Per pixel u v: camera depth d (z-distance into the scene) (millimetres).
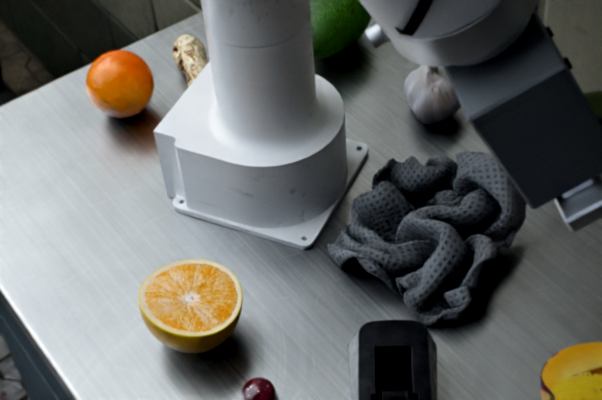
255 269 864
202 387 788
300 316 828
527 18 462
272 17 767
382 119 979
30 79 2449
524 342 796
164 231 900
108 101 967
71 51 2232
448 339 803
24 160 973
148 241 893
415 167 886
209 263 817
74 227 910
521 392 766
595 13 878
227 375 794
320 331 817
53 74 2425
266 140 847
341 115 873
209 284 801
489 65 484
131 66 966
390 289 841
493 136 484
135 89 966
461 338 803
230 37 781
